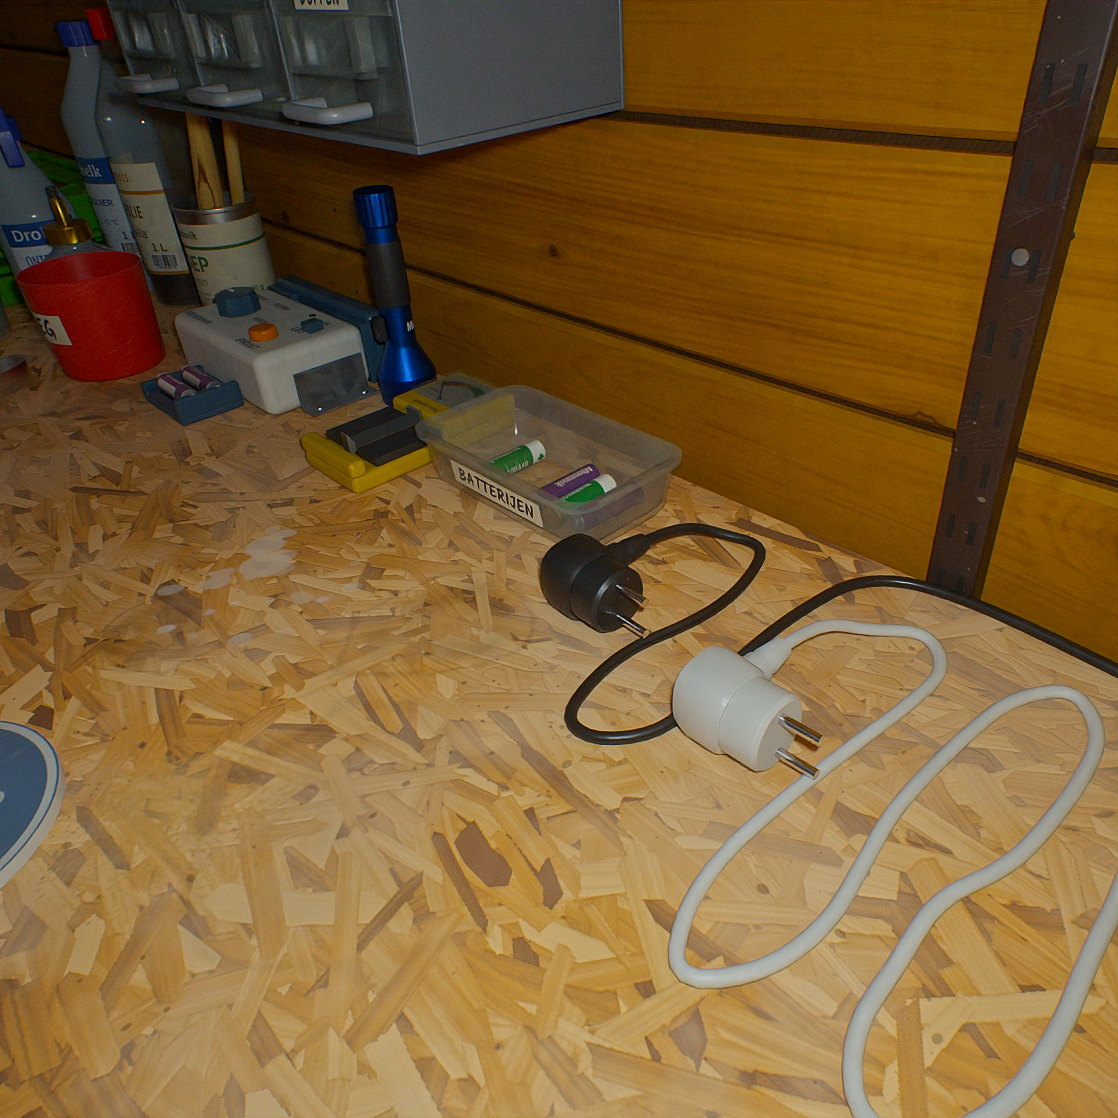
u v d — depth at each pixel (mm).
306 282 791
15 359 789
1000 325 385
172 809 376
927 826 343
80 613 497
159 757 401
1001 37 351
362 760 391
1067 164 342
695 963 304
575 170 548
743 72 438
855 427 475
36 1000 311
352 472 573
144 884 346
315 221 821
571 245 579
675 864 336
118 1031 300
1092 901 314
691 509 543
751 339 502
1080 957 293
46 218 877
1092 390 380
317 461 607
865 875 323
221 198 809
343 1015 298
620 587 433
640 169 510
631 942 312
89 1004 308
